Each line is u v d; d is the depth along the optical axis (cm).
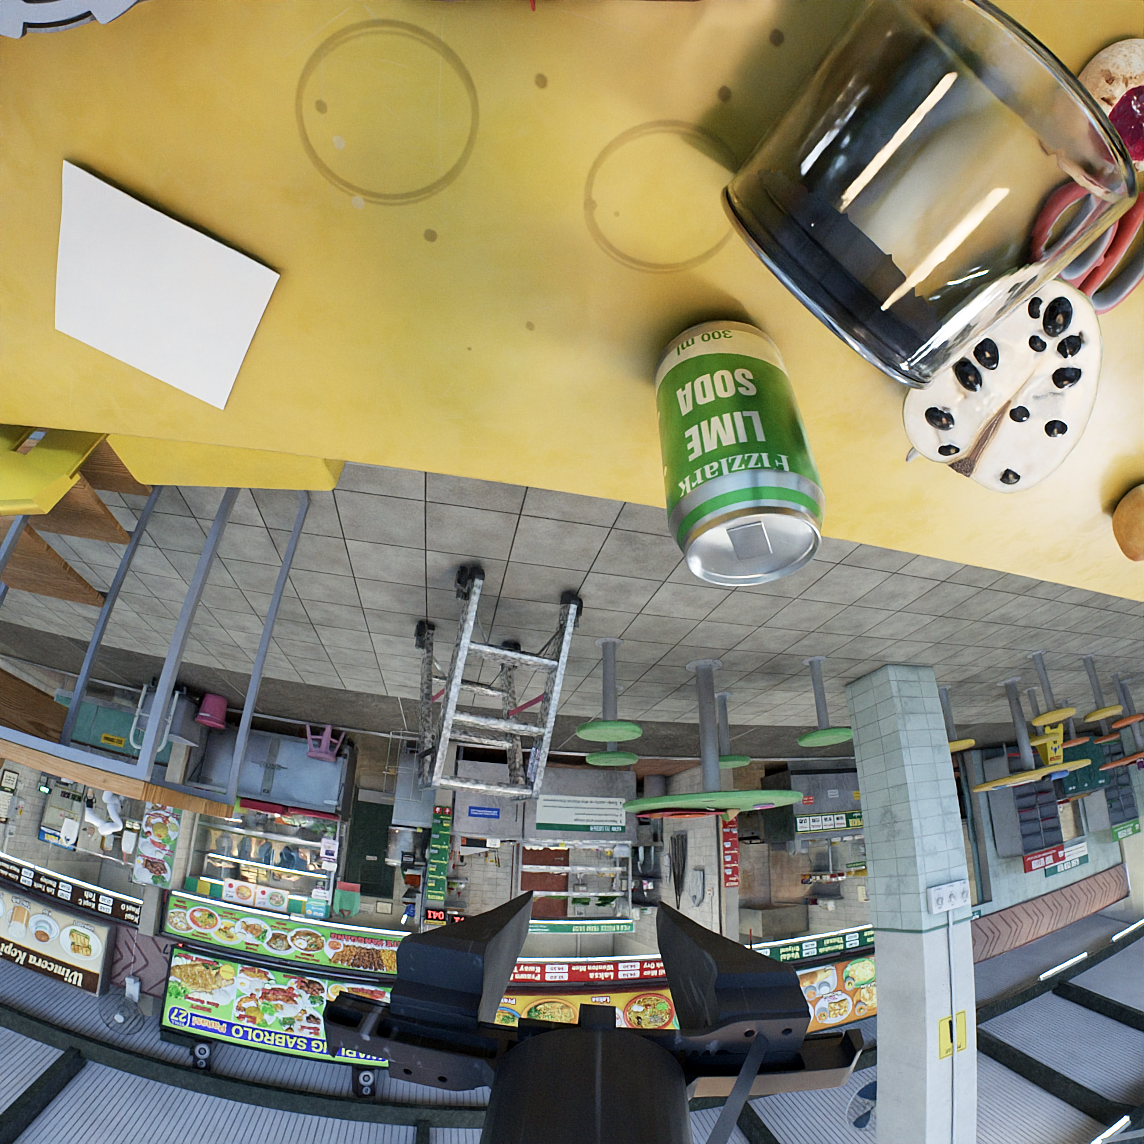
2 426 32.6
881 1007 219.3
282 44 13.7
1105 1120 203.0
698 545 21.0
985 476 24.4
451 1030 13.4
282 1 12.4
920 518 37.5
